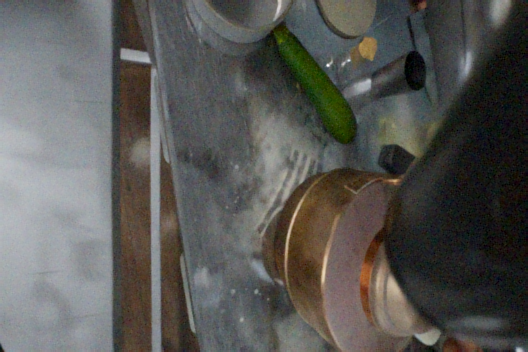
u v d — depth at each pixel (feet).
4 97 0.814
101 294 0.935
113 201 0.962
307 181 1.288
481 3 1.823
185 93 1.120
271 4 1.279
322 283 0.867
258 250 1.273
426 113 1.787
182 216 1.125
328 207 0.960
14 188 0.829
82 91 0.904
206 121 1.160
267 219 1.291
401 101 1.680
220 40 1.181
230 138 1.207
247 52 1.236
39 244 0.858
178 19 1.104
